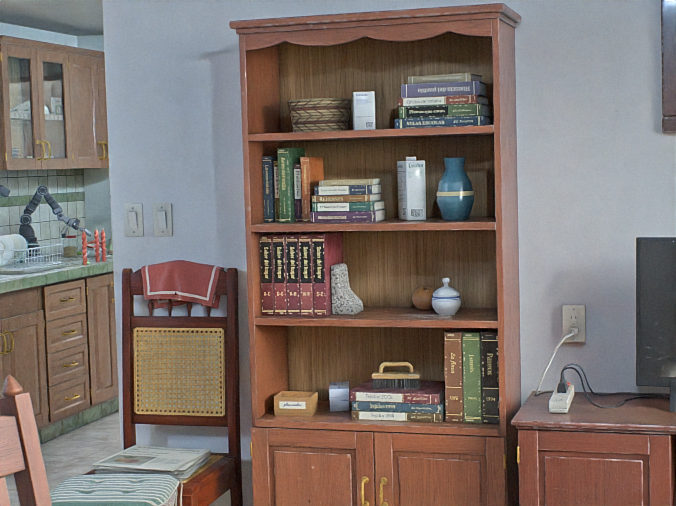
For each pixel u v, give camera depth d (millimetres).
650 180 3651
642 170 3656
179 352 4080
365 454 3627
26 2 6054
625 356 3714
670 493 3245
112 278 6888
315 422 3664
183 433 4176
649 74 3629
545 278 3767
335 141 3912
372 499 3631
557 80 3710
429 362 3876
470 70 3765
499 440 3503
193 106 4071
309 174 3748
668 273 3427
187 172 4096
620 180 3677
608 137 3678
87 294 6604
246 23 3625
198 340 4062
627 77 3648
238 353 4049
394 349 3907
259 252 3768
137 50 4115
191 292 4056
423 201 3685
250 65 3703
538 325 3785
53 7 6269
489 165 3771
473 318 3569
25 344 6006
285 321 3690
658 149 3638
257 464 3733
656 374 3458
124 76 4137
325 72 3904
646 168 3652
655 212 3654
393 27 3520
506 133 3552
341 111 3689
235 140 4036
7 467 2041
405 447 3588
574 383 3766
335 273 3739
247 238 3706
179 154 4099
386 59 3841
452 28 3470
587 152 3700
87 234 6873
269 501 3732
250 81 3702
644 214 3664
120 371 4229
